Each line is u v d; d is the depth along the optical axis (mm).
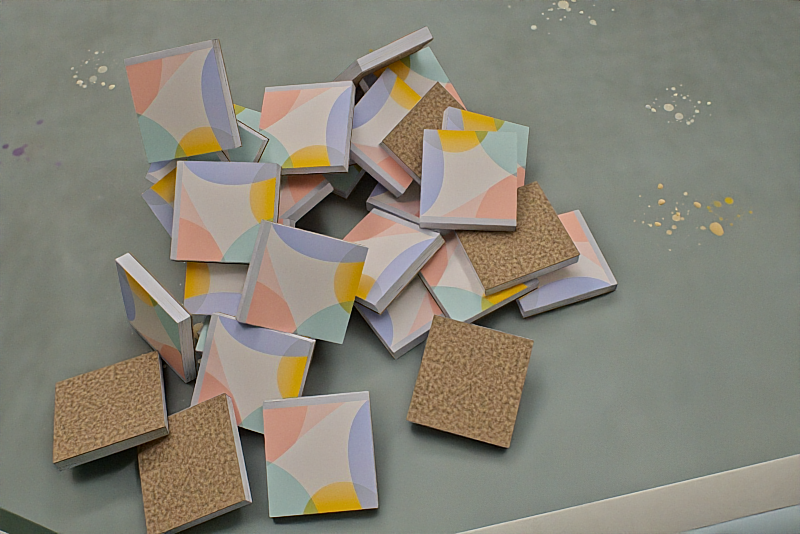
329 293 759
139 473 748
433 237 799
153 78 765
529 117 946
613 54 991
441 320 762
